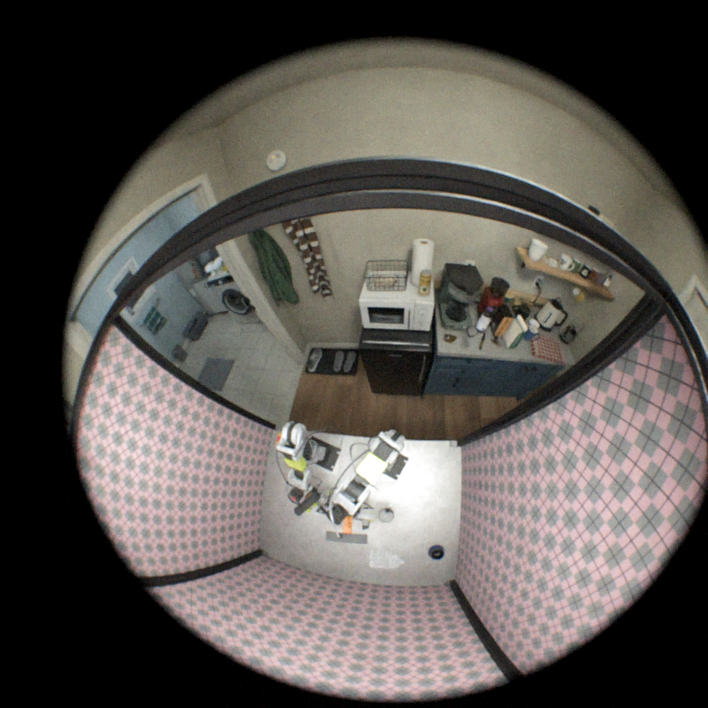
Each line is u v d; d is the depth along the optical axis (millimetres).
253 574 386
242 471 666
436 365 1345
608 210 479
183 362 2217
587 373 214
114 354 131
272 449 909
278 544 645
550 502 263
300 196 75
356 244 1136
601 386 201
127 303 93
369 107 349
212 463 498
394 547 685
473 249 1095
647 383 111
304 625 201
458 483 848
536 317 1255
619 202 369
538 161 463
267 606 228
